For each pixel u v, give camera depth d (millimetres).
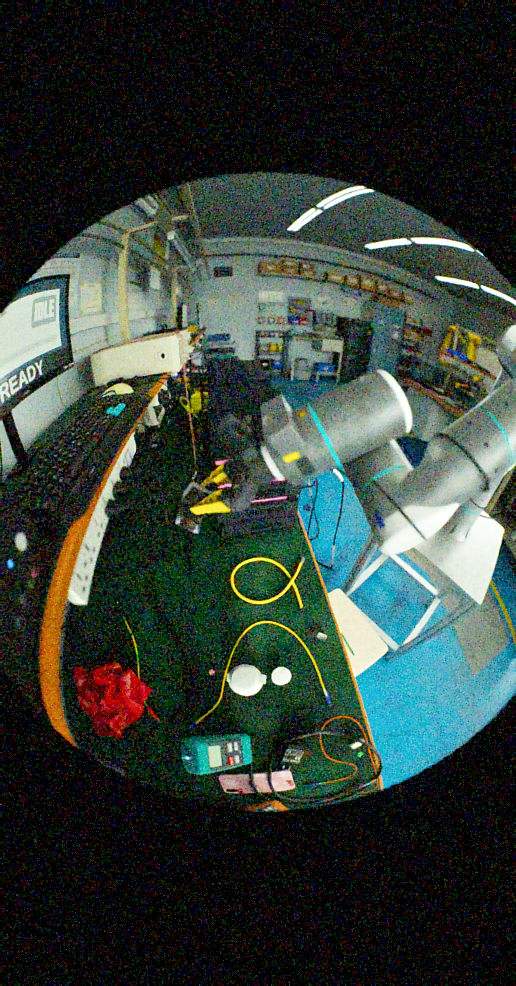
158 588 577
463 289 2526
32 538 166
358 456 350
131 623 491
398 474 305
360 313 3929
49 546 195
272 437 281
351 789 146
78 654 387
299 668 442
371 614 1185
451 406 1688
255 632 509
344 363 4152
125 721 285
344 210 1216
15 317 137
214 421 618
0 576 101
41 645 122
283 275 3141
